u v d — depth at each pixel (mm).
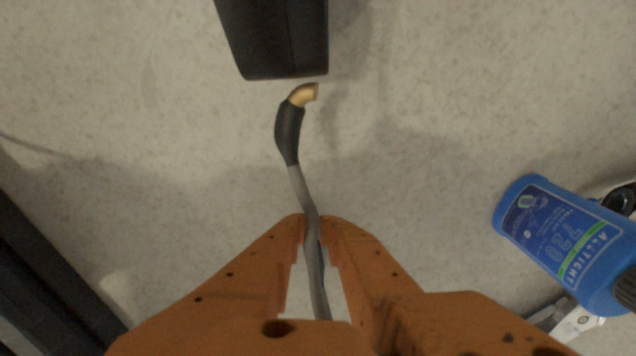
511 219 147
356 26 127
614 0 123
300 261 173
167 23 126
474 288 181
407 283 65
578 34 128
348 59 132
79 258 172
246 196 157
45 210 160
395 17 125
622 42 129
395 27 127
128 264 174
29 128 143
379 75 134
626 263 96
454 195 157
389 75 134
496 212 157
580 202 121
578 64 132
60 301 164
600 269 102
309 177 153
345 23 126
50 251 165
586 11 124
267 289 61
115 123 142
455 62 132
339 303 186
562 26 127
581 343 199
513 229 145
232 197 157
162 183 154
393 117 141
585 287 105
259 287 61
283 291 74
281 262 71
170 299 184
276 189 156
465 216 162
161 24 126
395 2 123
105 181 154
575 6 124
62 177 153
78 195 157
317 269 105
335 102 139
